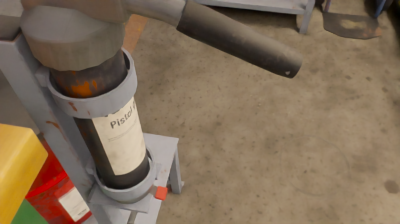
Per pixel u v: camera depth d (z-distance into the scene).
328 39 1.743
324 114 1.424
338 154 1.298
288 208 1.159
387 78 1.562
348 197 1.185
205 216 1.140
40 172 0.614
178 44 1.714
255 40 0.230
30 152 0.236
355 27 1.800
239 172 1.247
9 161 0.218
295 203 1.171
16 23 0.271
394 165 1.268
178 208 1.158
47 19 0.226
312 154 1.298
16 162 0.223
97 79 0.264
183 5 0.226
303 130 1.371
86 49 0.234
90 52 0.238
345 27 1.799
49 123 0.344
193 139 1.341
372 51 1.683
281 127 1.380
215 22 0.224
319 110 1.438
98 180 0.400
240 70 1.594
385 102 1.468
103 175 0.385
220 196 1.186
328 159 1.284
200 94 1.495
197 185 1.213
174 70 1.593
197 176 1.236
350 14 1.875
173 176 1.097
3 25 0.270
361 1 1.966
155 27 1.803
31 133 0.235
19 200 0.231
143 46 1.703
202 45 1.709
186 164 1.268
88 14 0.229
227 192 1.196
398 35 1.765
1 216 0.215
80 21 0.228
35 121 0.346
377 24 1.817
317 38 1.747
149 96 1.487
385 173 1.246
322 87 1.525
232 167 1.261
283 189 1.204
